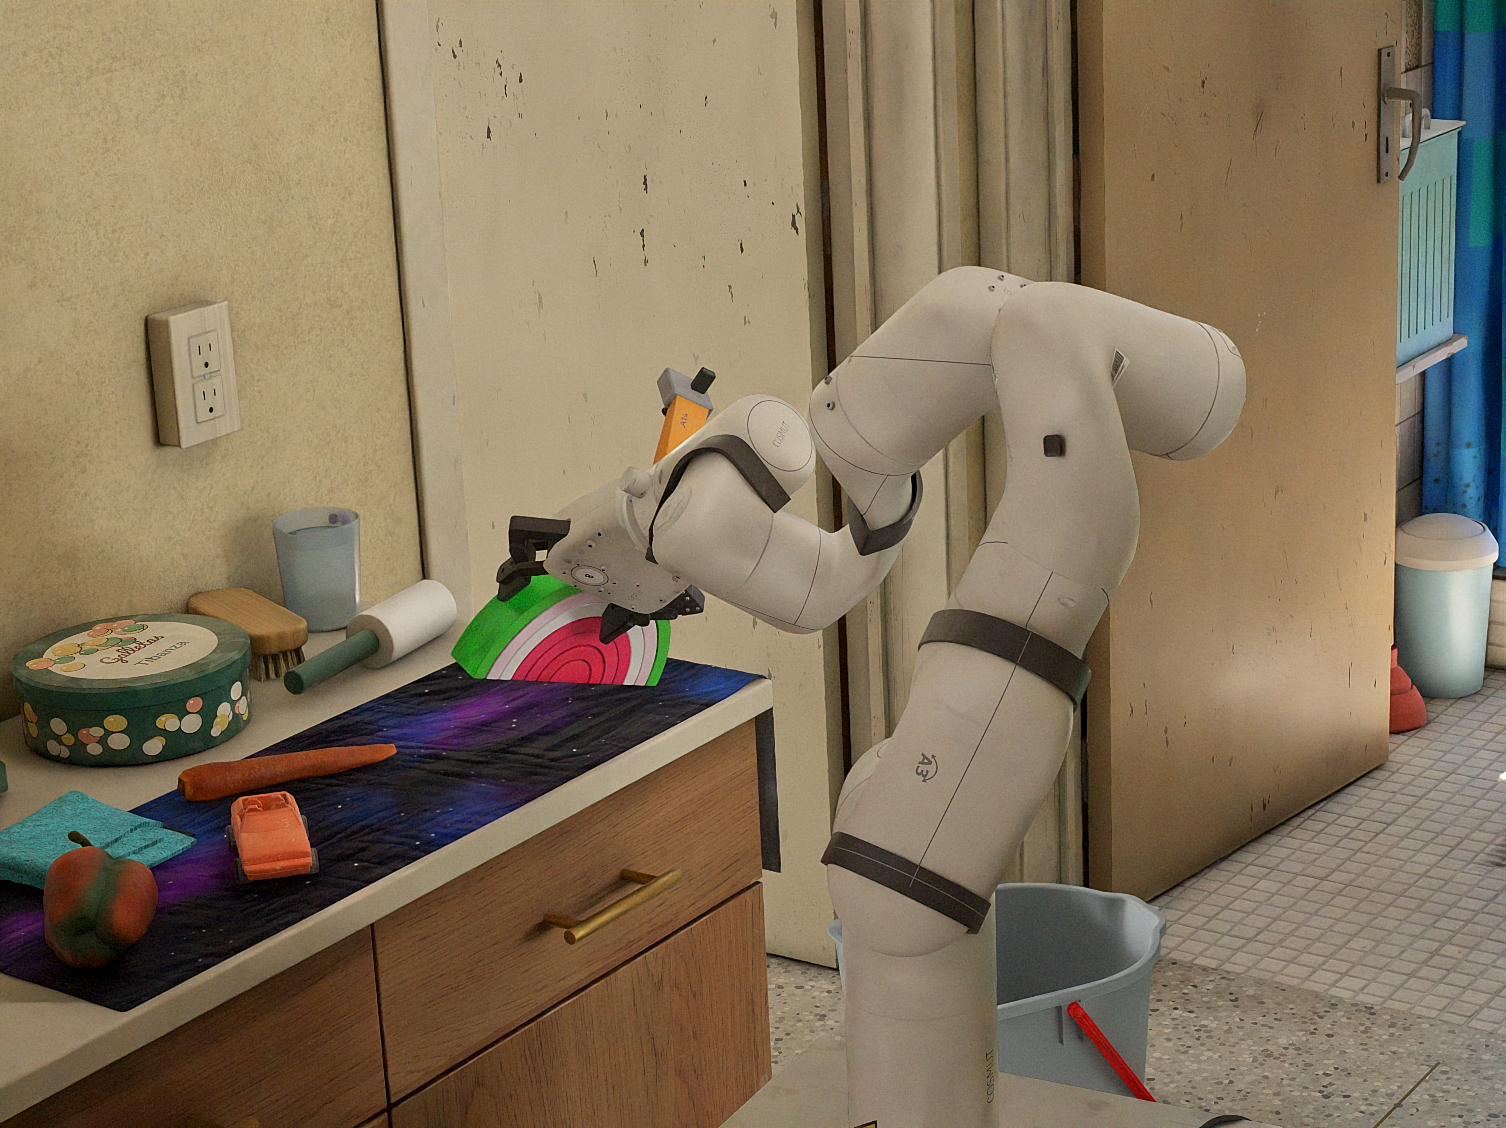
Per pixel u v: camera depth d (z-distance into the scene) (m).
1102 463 1.685
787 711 3.820
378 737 2.359
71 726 2.319
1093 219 3.718
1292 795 4.304
